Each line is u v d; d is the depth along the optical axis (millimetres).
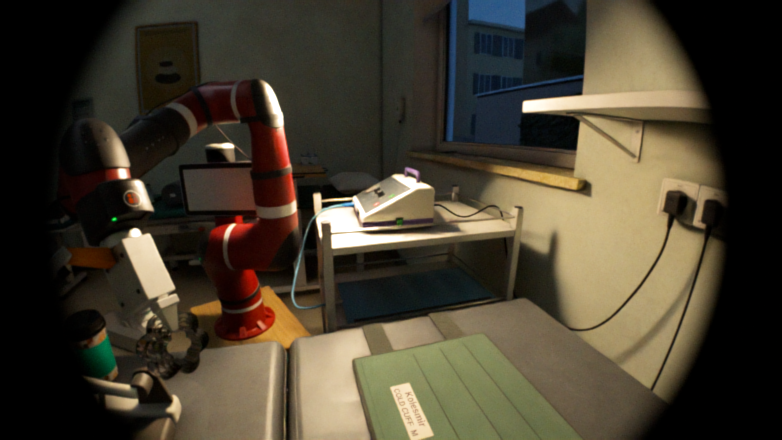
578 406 462
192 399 477
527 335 659
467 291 1034
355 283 1095
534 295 1002
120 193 330
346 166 2701
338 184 2124
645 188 617
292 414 474
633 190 646
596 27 679
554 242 903
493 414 448
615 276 705
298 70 2390
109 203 319
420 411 458
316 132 2556
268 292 1220
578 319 823
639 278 641
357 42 2456
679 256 547
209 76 2216
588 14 694
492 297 1020
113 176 350
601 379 515
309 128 2532
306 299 1968
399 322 720
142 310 358
